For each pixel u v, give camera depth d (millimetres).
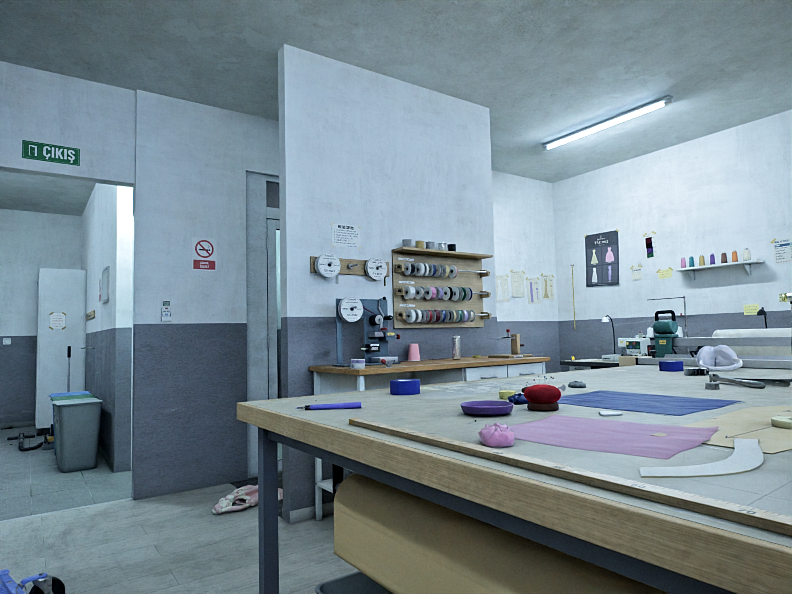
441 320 3690
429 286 3768
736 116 4570
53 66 3461
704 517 473
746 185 4721
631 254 5609
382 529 1040
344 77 3500
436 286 3805
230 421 4022
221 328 4031
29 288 7124
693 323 5075
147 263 3764
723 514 466
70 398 4873
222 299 4051
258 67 3541
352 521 1135
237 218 4162
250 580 2360
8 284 6996
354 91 3538
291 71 3280
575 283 6175
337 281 3285
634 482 552
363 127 3560
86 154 3619
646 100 4205
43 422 6339
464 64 3571
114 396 4464
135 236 3734
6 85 3387
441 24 3104
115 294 4524
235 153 4189
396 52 3398
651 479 597
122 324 4495
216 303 4023
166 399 3774
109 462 4605
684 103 4279
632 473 624
